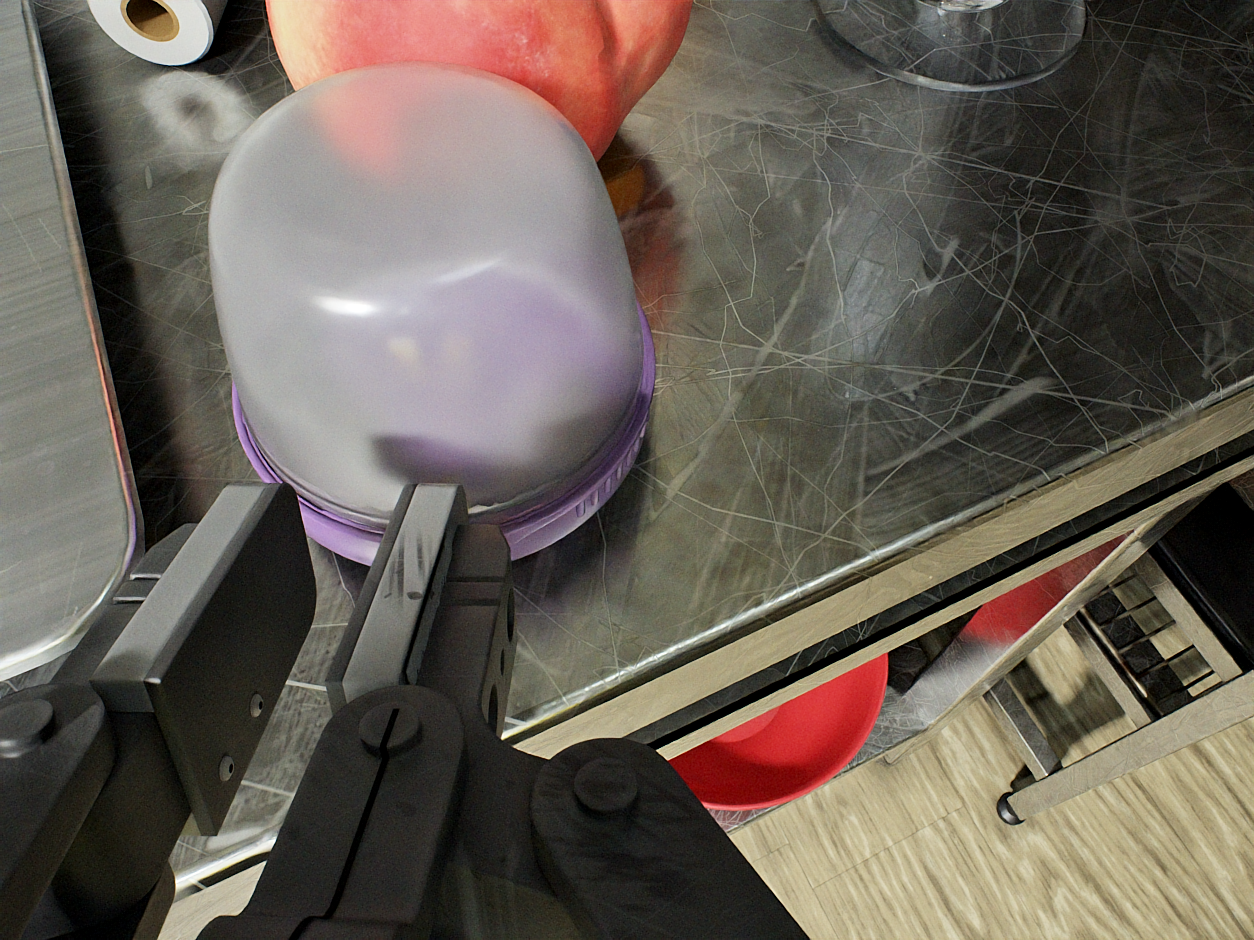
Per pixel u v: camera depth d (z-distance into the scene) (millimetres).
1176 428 201
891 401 201
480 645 93
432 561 99
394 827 69
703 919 63
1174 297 215
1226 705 587
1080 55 259
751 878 65
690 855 67
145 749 83
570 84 180
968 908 925
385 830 68
